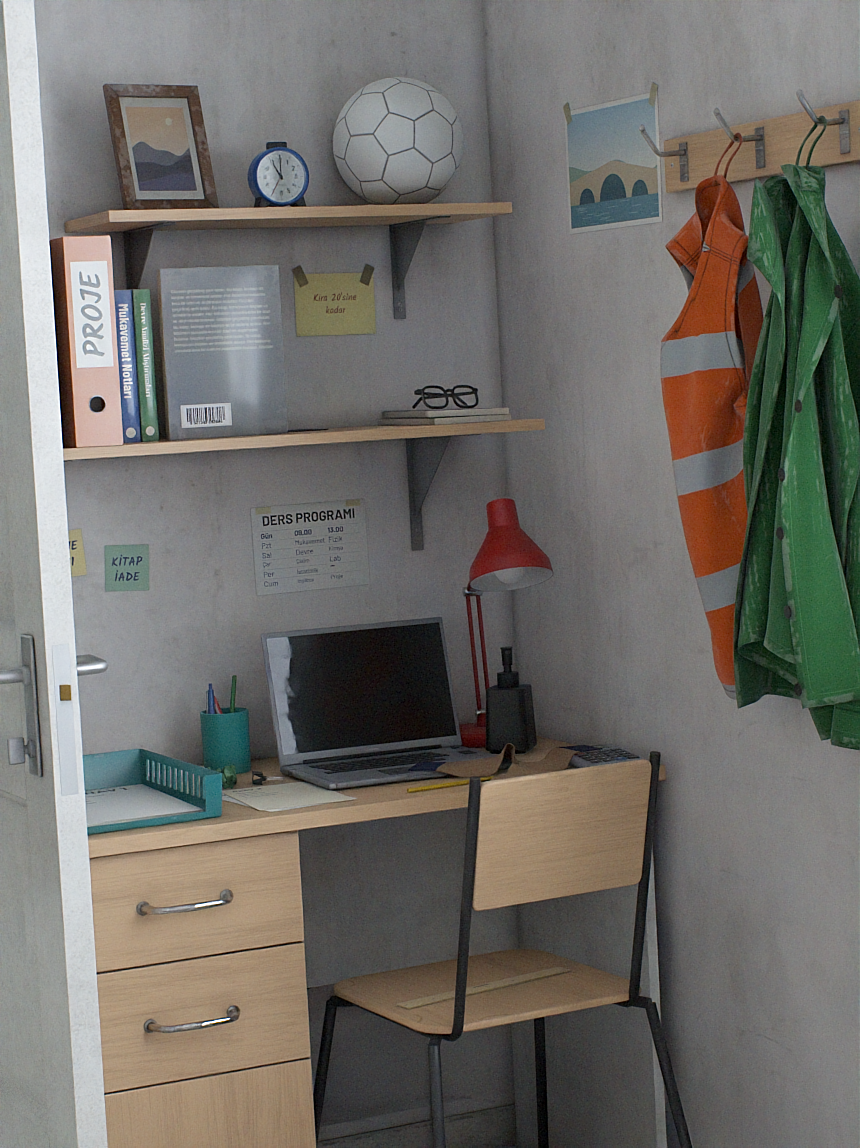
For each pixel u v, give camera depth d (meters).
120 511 4.162
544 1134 4.169
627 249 4.016
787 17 3.561
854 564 3.389
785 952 3.766
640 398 4.018
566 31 4.136
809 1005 3.719
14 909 3.366
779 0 3.575
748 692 3.488
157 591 4.196
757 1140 3.883
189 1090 3.680
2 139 3.130
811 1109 3.738
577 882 3.644
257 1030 3.721
